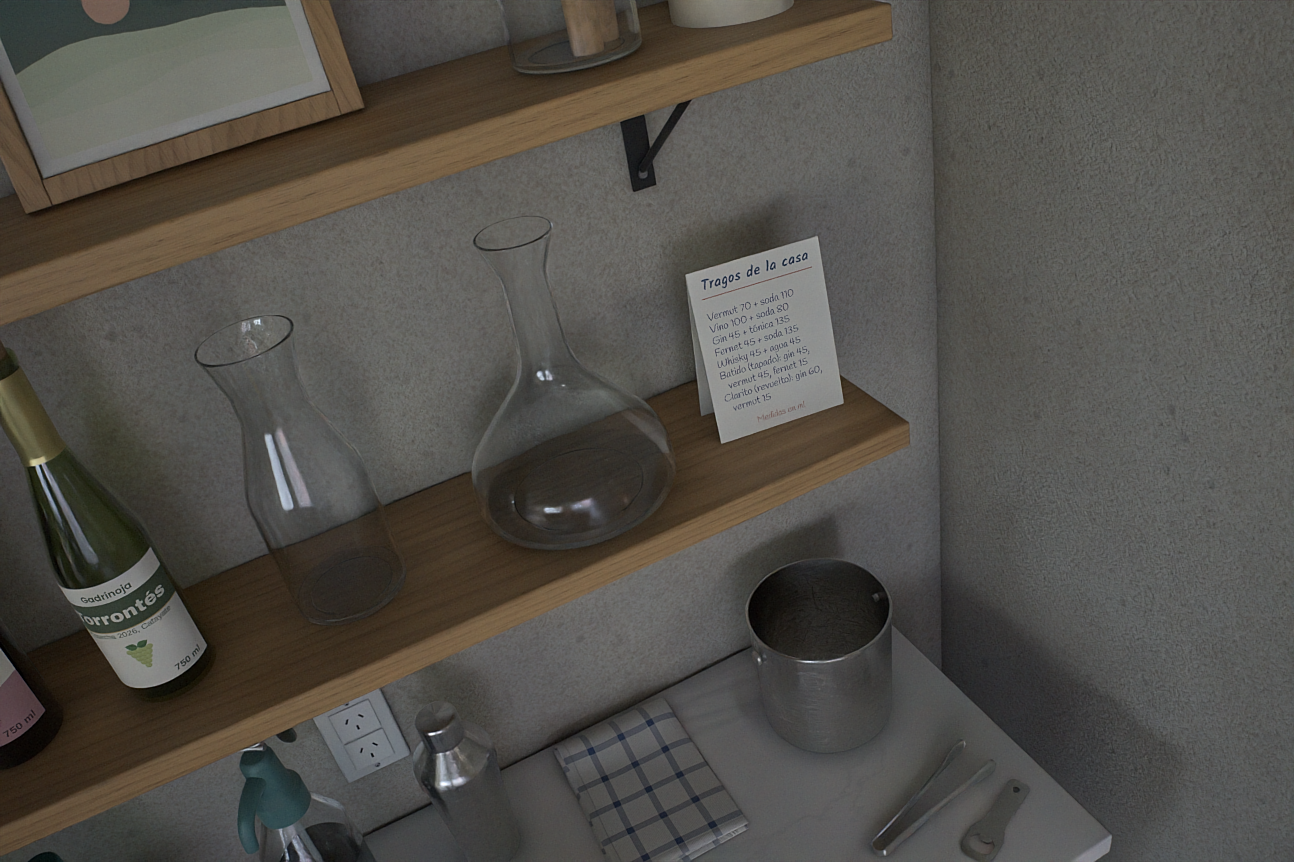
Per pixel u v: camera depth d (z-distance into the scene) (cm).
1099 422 101.6
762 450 95.7
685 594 122.2
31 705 75.9
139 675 77.8
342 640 83.0
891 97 103.9
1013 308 107.1
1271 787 97.4
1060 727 129.3
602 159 92.7
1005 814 104.8
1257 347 80.7
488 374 97.3
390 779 114.3
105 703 81.0
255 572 92.5
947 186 109.4
